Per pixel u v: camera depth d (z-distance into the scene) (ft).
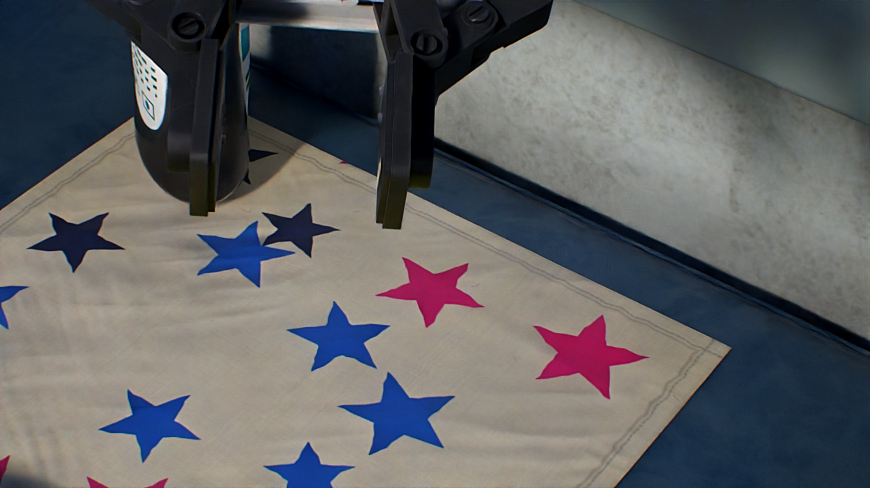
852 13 2.801
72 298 2.983
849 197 3.038
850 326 3.174
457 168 3.306
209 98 1.728
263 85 3.449
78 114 3.346
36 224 3.112
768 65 2.939
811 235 3.123
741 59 2.963
